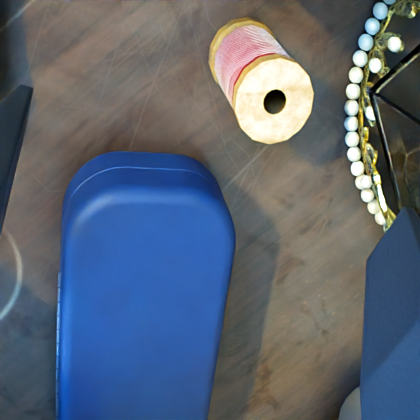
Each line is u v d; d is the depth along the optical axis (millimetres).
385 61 261
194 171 263
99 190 245
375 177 266
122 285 258
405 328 83
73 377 272
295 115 239
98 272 253
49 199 279
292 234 312
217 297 269
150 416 288
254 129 238
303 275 323
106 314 262
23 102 75
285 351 341
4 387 314
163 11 256
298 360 345
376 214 310
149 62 264
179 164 264
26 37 249
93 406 280
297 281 324
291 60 231
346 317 340
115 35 256
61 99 262
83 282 254
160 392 284
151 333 270
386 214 270
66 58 256
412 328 81
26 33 248
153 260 256
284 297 326
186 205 249
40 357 311
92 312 260
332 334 343
